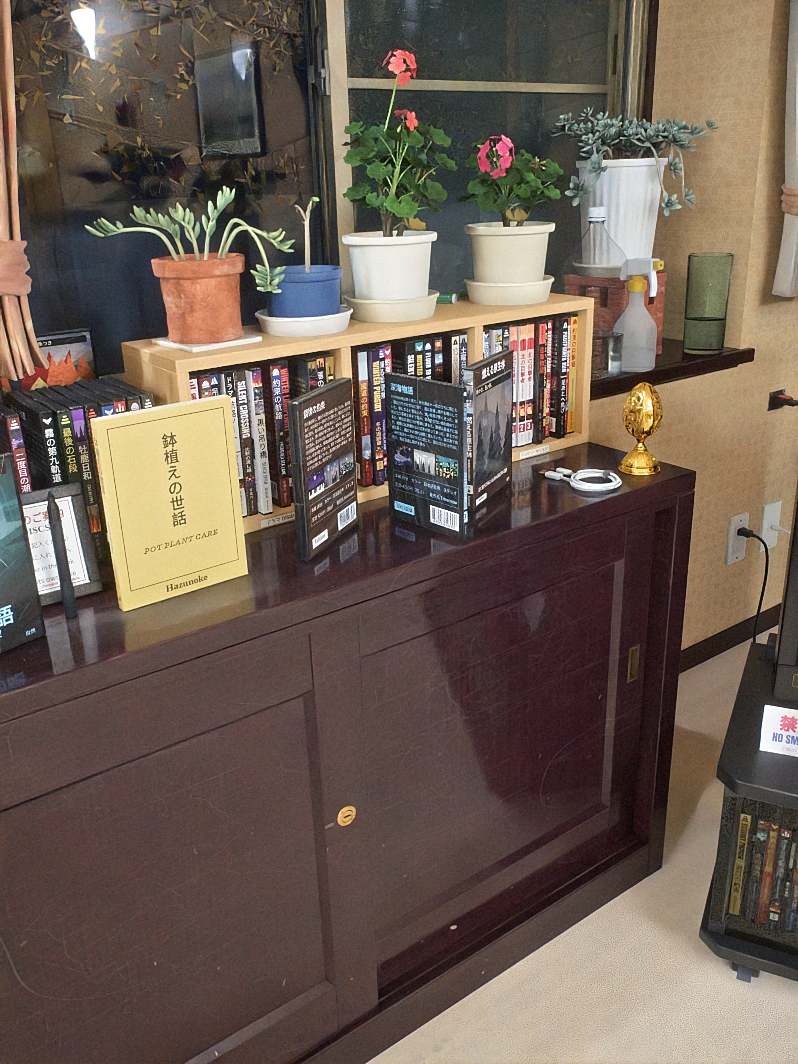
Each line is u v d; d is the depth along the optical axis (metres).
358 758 1.131
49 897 0.942
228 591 1.024
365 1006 1.267
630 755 1.535
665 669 1.460
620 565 1.385
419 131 1.305
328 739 1.093
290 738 1.072
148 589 0.993
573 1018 1.348
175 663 0.933
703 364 1.940
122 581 0.972
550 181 1.416
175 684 0.949
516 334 1.387
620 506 1.283
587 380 1.482
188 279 1.100
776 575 2.392
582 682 1.419
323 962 1.208
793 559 1.246
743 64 1.873
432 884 1.340
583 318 1.448
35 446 1.069
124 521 0.956
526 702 1.352
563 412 1.477
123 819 0.968
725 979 1.404
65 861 0.942
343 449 1.141
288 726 1.065
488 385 1.216
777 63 1.847
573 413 1.507
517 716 1.349
